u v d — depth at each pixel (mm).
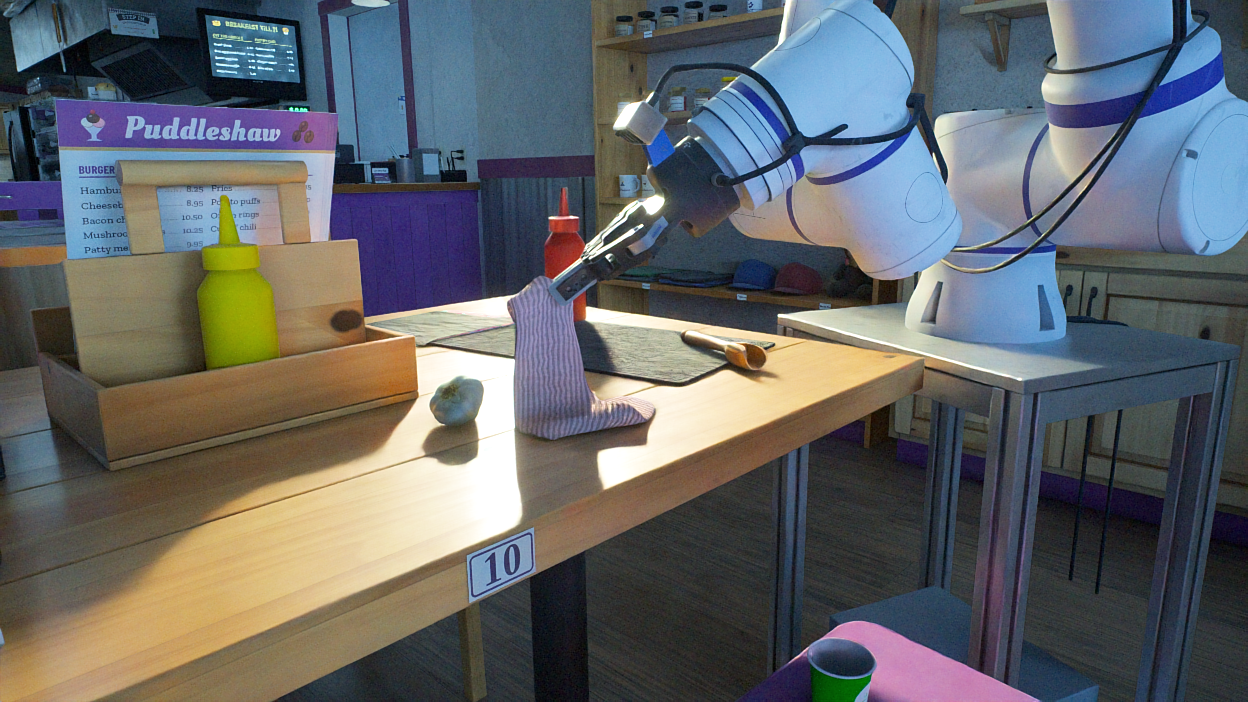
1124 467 2083
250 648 363
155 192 637
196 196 694
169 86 6766
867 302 2786
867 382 795
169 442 597
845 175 654
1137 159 784
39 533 473
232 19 5440
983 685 770
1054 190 873
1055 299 994
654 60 3540
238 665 360
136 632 368
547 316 674
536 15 4063
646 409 696
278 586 408
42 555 445
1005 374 825
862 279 2855
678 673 1525
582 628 1046
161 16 5799
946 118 995
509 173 4399
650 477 560
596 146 3424
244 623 374
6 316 1279
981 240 978
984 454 2356
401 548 448
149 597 399
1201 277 1916
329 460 590
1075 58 791
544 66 4085
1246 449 1895
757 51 3168
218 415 621
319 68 5729
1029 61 2523
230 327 637
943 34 2692
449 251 4578
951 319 1000
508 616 1731
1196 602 1015
